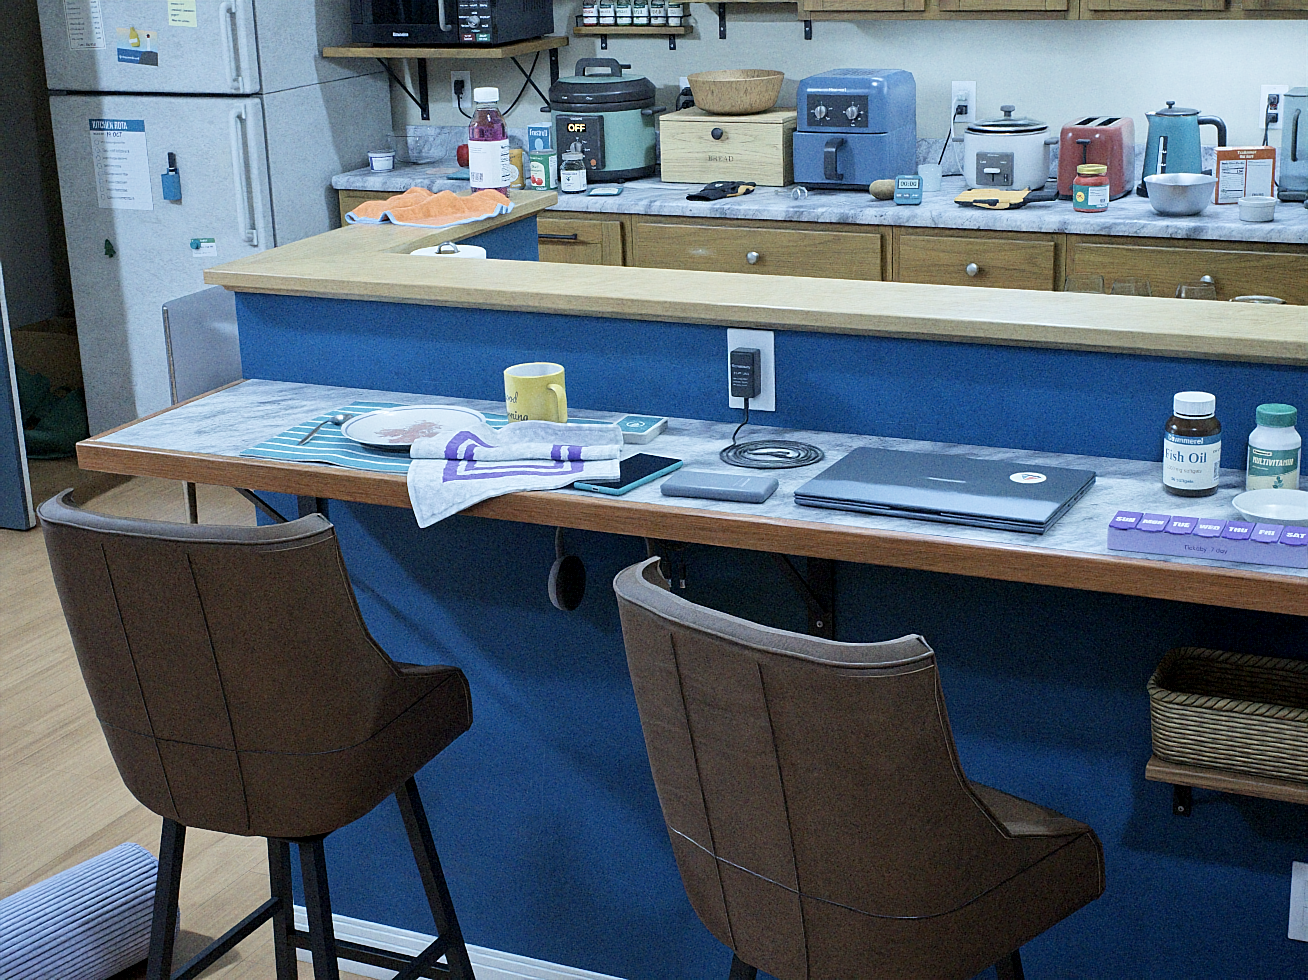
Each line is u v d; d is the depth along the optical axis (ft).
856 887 6.903
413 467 8.817
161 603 8.160
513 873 10.766
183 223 20.034
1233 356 8.298
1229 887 9.006
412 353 10.106
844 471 8.405
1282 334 8.191
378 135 21.289
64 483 20.904
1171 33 17.865
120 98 19.950
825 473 8.387
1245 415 8.381
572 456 8.826
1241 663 8.593
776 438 9.150
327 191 20.559
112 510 19.951
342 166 20.754
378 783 8.644
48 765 14.250
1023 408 8.793
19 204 22.841
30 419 22.674
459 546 10.315
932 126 19.047
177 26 19.397
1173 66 17.937
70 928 11.001
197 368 17.955
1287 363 8.219
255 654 8.145
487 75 20.958
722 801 7.186
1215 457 8.074
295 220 20.116
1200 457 8.046
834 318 8.928
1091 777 9.147
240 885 12.457
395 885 11.154
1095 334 8.436
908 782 6.645
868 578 9.353
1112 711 9.011
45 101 23.052
